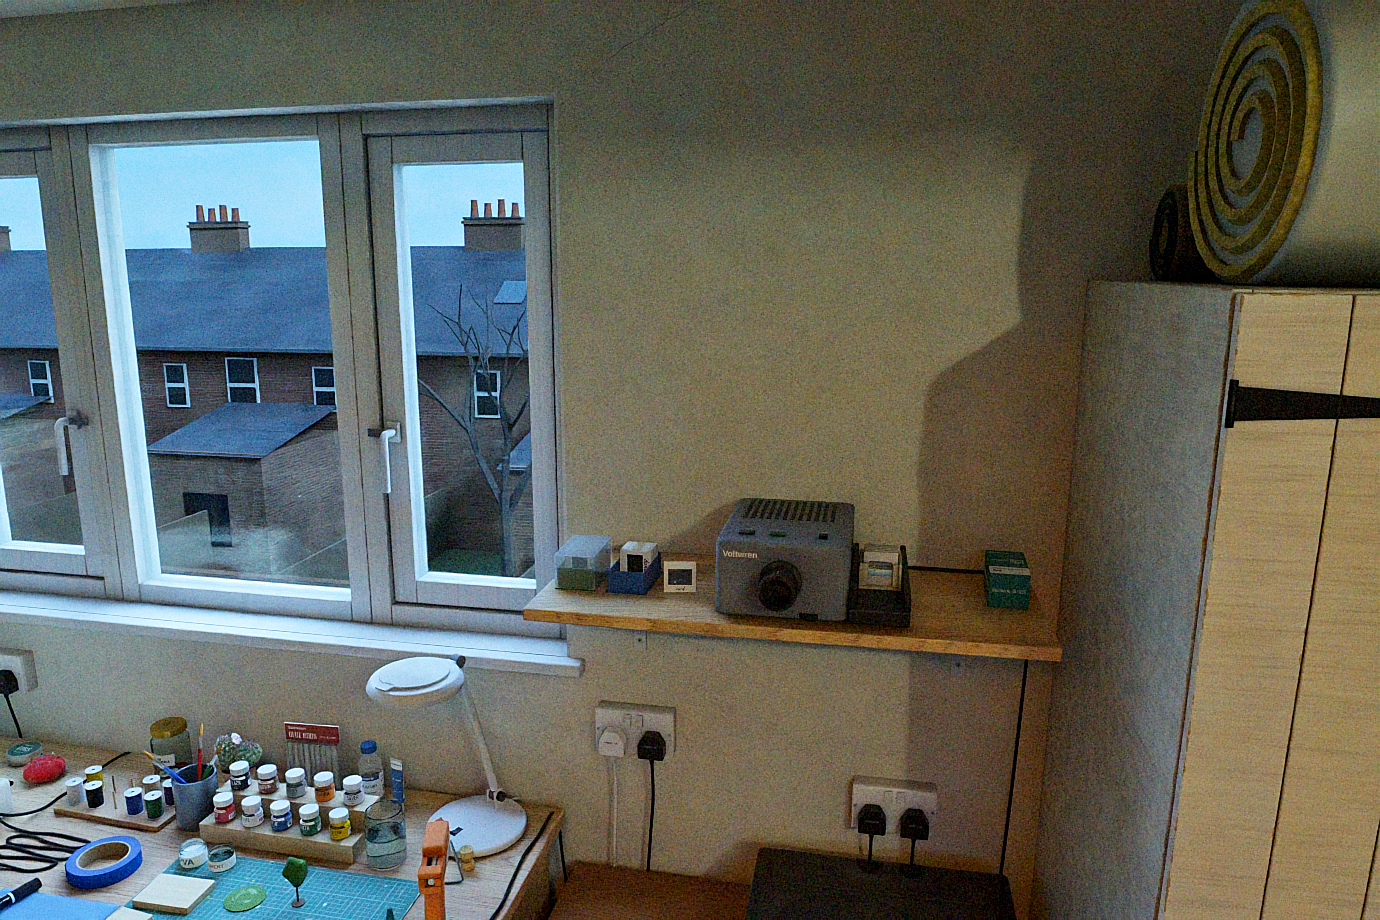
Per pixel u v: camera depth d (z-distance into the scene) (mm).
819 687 1660
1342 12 848
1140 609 1089
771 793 1720
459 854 1562
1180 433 975
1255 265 972
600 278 1590
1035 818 1629
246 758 1759
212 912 1451
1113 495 1232
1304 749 898
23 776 1801
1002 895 1671
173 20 1649
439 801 1772
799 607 1317
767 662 1670
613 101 1527
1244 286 963
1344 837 906
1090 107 1391
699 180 1526
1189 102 1363
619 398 1626
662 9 1484
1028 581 1372
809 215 1503
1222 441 863
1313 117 860
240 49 1635
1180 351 985
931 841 1677
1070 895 1359
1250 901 938
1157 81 1366
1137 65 1367
